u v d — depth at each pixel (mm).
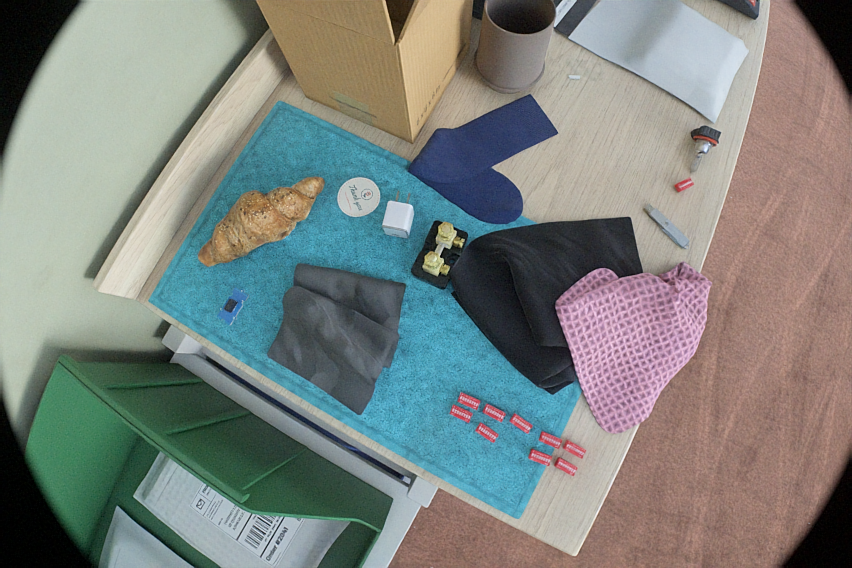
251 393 567
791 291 1334
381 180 464
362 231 452
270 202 417
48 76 262
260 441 483
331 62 390
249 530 496
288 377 420
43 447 369
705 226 450
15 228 295
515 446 401
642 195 459
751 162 1443
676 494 1205
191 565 509
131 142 380
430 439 404
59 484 410
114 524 509
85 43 280
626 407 407
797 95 1512
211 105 429
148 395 424
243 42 452
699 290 413
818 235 1377
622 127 478
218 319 434
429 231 430
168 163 415
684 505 1196
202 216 460
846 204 1402
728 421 1248
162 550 503
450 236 399
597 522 1196
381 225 453
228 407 528
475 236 448
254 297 439
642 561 1163
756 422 1243
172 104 405
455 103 489
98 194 371
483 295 419
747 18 518
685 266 430
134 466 540
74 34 264
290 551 490
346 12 304
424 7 321
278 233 429
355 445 564
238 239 415
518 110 482
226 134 460
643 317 410
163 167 436
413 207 457
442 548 1191
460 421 407
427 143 465
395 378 417
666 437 1245
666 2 502
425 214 455
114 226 408
